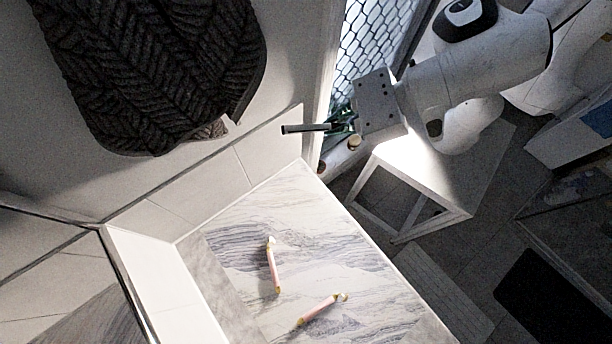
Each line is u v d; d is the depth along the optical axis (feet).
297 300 2.359
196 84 0.921
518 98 2.097
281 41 1.471
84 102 0.905
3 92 0.850
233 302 2.342
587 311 4.657
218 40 0.794
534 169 5.839
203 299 2.343
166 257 2.216
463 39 1.213
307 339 2.236
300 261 2.499
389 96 1.379
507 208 5.436
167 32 0.786
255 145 2.118
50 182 1.209
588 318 4.614
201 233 2.587
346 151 4.632
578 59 1.865
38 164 1.107
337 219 2.680
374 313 2.333
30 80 0.871
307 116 2.388
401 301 2.380
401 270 4.838
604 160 5.088
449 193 2.879
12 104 0.890
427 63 1.266
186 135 1.049
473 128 2.640
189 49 0.848
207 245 2.541
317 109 2.290
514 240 5.161
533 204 5.498
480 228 5.242
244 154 2.114
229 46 0.820
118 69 0.775
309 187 2.818
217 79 0.920
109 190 1.490
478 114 2.474
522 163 5.894
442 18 1.304
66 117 1.035
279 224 2.641
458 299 4.661
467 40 1.206
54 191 1.260
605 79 5.070
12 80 0.841
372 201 5.413
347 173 5.590
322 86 2.042
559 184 5.182
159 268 1.962
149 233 2.095
